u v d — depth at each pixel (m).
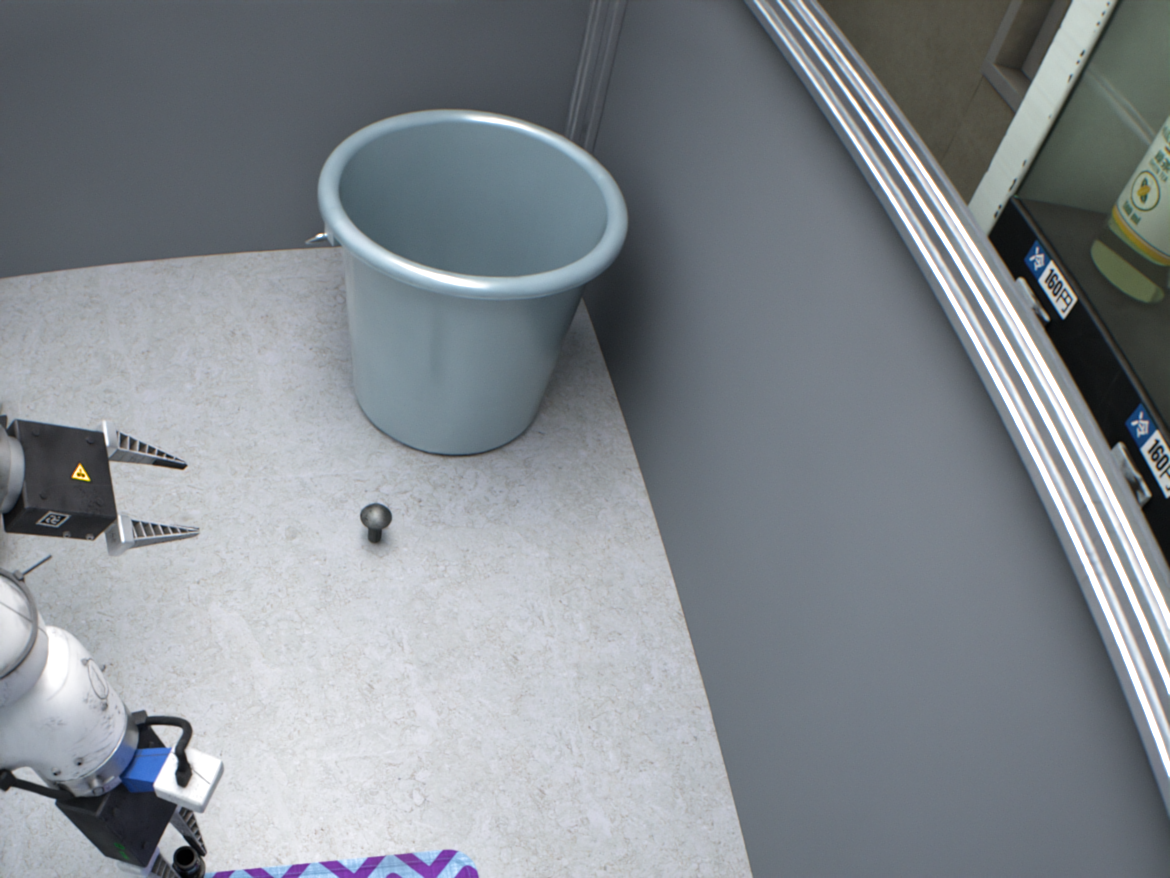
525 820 0.975
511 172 0.993
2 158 1.044
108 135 1.042
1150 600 0.434
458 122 0.952
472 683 1.022
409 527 1.083
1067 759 0.526
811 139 0.664
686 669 1.039
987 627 0.584
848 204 0.640
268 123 1.058
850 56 0.582
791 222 0.721
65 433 0.814
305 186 1.146
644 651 1.043
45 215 1.129
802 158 0.683
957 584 0.608
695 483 0.987
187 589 1.047
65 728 0.677
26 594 0.595
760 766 0.926
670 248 0.948
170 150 1.074
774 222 0.746
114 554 0.856
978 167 1.477
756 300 0.802
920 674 0.663
